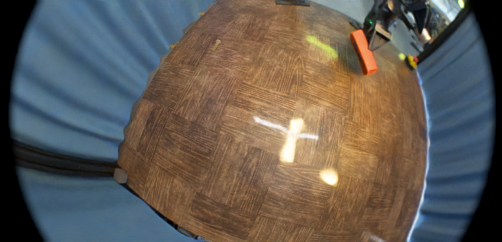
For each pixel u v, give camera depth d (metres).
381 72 0.426
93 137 0.233
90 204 0.120
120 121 0.336
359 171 0.316
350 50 0.455
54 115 0.084
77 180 0.141
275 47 0.449
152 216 0.263
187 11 0.451
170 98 0.396
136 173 0.321
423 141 0.319
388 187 0.286
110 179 0.284
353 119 0.365
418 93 0.399
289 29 0.482
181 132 0.362
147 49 0.362
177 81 0.415
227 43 0.459
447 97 0.200
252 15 0.514
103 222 0.112
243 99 0.389
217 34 0.477
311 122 0.366
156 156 0.340
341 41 0.470
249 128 0.364
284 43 0.455
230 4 0.554
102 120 0.267
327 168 0.326
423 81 0.404
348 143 0.344
